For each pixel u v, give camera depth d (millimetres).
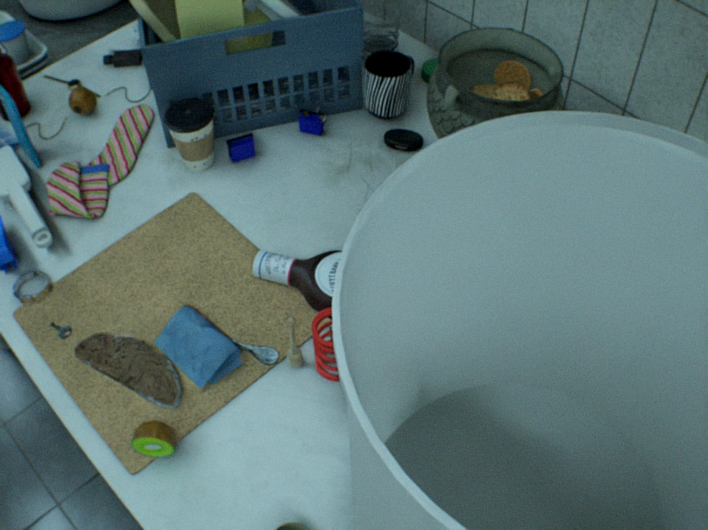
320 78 1251
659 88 1157
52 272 1103
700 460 752
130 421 941
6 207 1192
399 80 1233
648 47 1126
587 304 807
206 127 1161
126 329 1032
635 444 901
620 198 675
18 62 1497
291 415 953
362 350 645
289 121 1306
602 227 711
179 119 1151
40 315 1047
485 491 879
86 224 1164
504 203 687
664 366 787
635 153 629
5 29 1458
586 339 854
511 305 828
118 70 1424
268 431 939
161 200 1195
